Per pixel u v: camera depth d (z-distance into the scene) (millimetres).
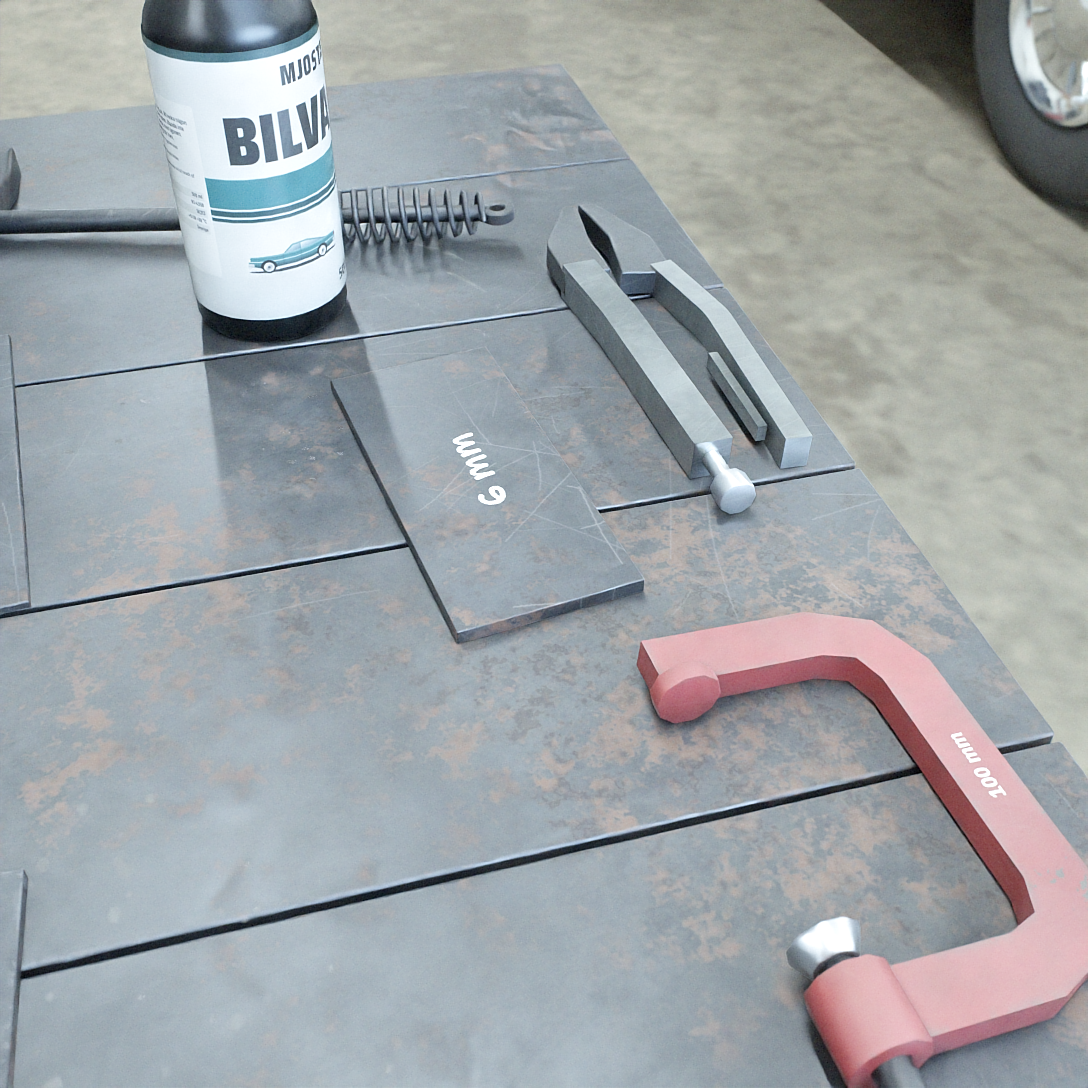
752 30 3155
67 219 625
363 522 476
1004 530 1756
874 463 1865
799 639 412
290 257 539
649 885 360
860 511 482
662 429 513
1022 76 2449
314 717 405
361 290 600
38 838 371
